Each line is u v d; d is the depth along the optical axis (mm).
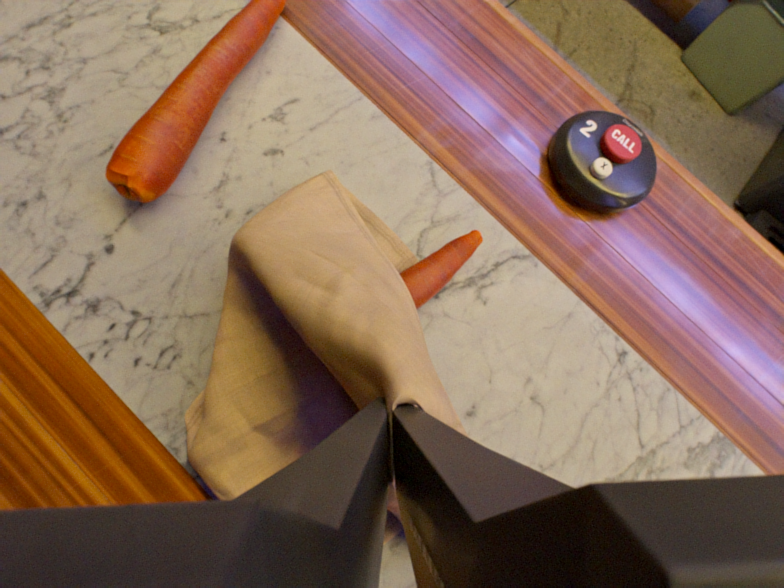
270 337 188
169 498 181
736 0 1156
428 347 216
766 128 1336
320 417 182
